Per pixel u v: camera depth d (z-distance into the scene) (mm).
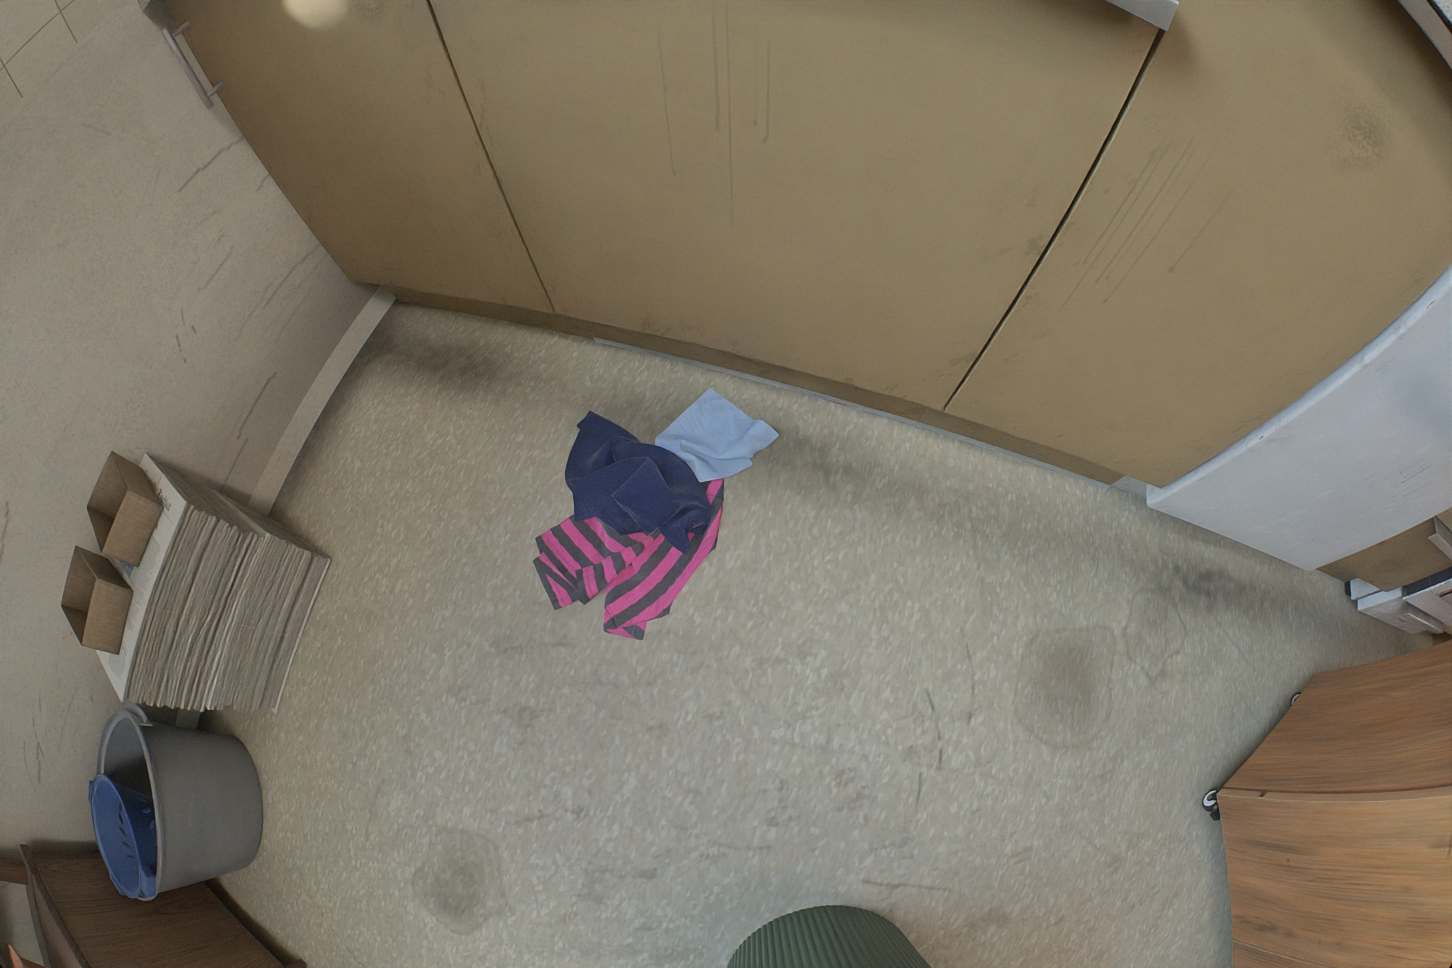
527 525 759
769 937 469
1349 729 304
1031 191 328
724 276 558
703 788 602
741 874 549
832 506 762
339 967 421
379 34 312
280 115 416
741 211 462
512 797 591
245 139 469
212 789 438
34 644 230
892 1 234
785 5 260
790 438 810
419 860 538
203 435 587
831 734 627
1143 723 589
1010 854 532
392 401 866
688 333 684
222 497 608
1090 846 517
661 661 675
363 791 577
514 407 848
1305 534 482
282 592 623
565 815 583
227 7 229
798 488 775
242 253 564
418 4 283
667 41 309
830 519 753
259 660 578
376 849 537
